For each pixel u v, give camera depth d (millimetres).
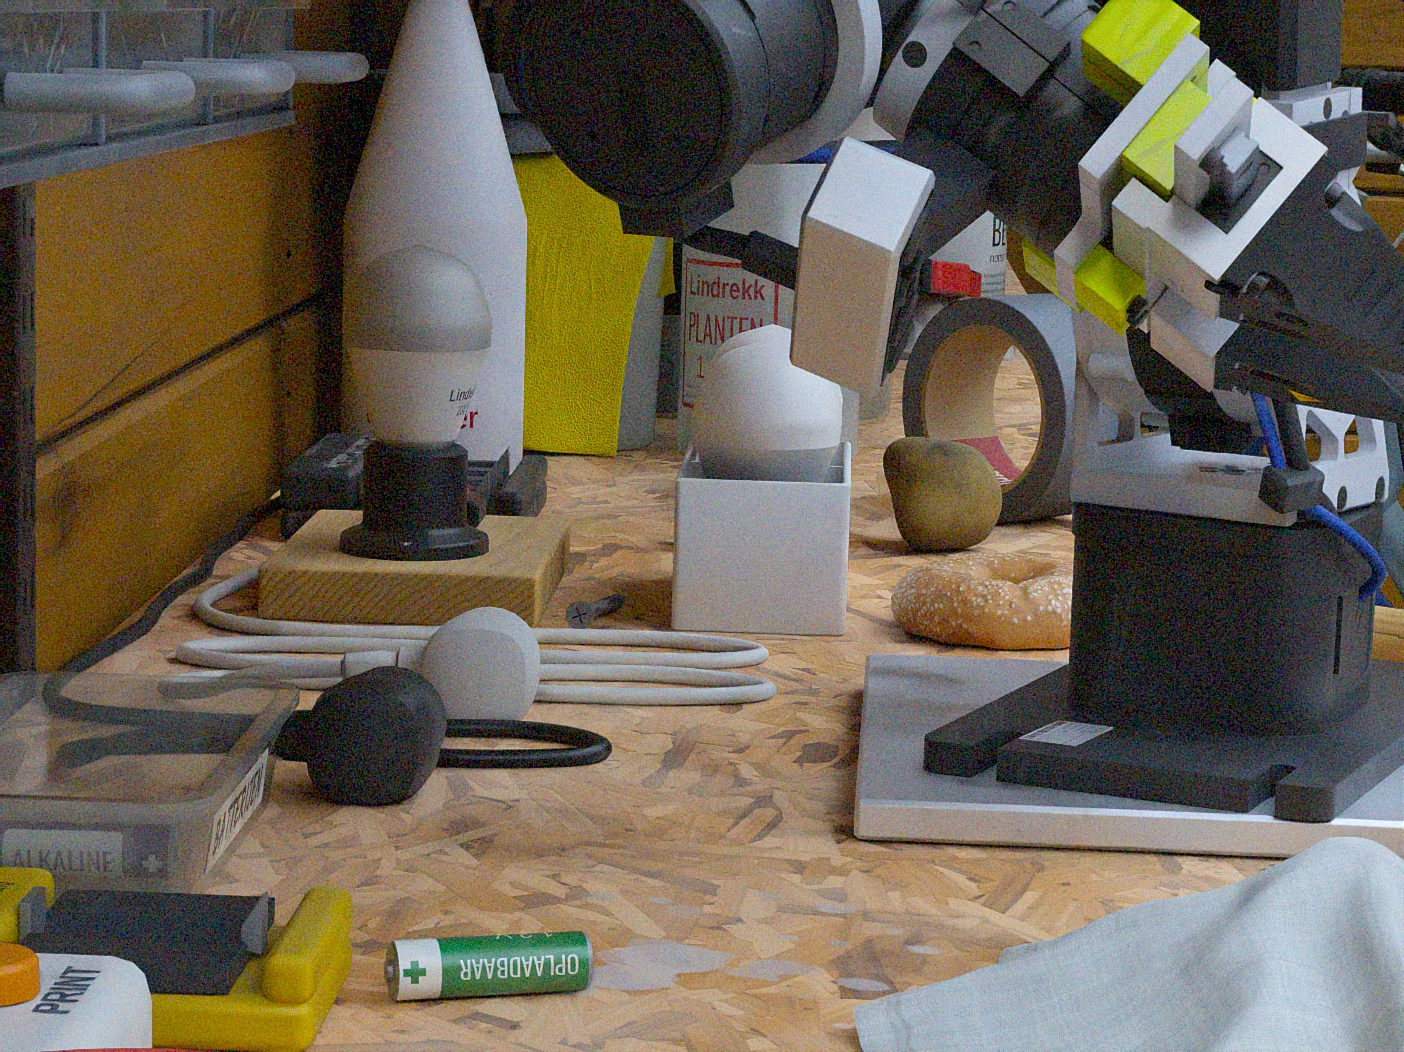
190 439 1524
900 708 1142
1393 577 3094
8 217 1148
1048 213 851
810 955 894
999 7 837
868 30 825
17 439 1160
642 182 816
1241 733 1070
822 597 1339
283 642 1276
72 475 1293
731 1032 826
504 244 1697
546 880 962
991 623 1316
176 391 1498
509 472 1635
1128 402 1086
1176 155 767
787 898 950
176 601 1377
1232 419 1075
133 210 1386
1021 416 2078
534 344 1823
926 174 813
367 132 1967
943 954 898
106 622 1362
